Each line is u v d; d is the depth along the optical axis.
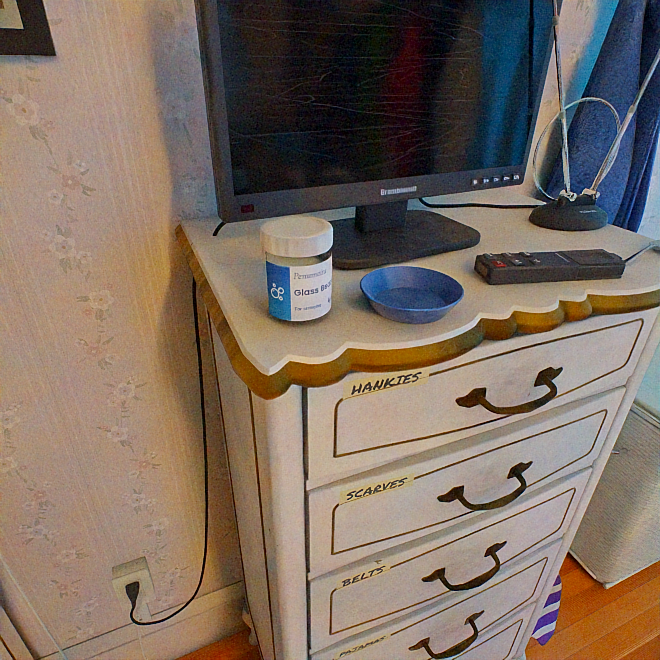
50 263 0.668
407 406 0.485
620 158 0.827
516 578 0.828
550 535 0.804
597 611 1.327
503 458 0.605
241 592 1.189
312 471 0.484
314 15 0.442
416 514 0.589
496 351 0.495
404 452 0.520
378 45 0.484
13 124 0.577
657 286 0.516
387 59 0.495
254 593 0.921
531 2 0.545
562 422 0.629
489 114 0.590
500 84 0.577
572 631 1.280
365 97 0.503
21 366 0.719
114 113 0.614
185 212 0.710
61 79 0.576
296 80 0.462
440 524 0.622
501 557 0.753
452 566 0.694
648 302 0.506
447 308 0.415
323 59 0.465
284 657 0.655
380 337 0.409
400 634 0.737
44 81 0.570
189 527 1.030
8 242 0.635
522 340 0.504
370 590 0.639
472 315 0.447
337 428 0.466
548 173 0.966
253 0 0.414
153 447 0.890
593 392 0.651
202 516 1.030
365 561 0.611
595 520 1.333
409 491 0.559
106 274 0.706
